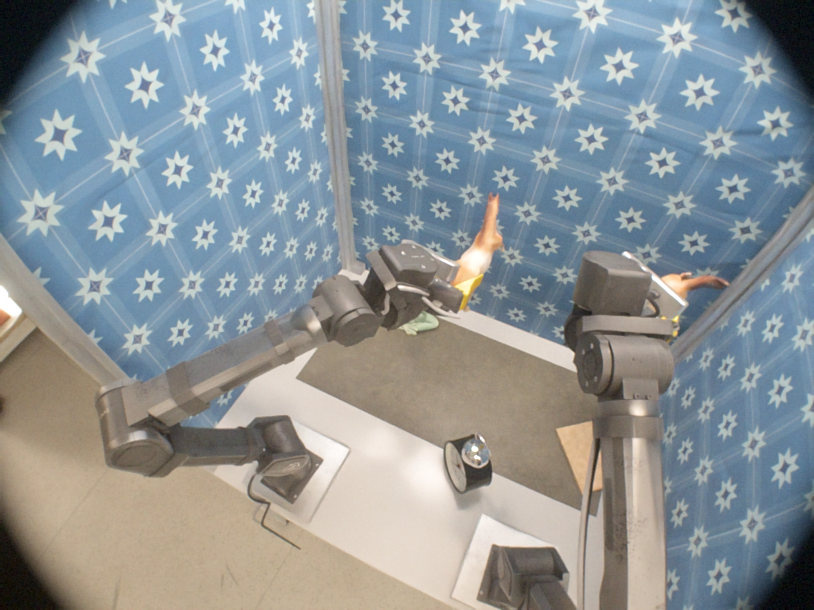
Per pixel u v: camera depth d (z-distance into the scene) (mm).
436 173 782
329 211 923
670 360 345
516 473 789
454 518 734
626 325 371
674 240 662
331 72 683
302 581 1261
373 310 490
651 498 313
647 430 321
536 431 845
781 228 550
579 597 330
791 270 536
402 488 763
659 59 485
